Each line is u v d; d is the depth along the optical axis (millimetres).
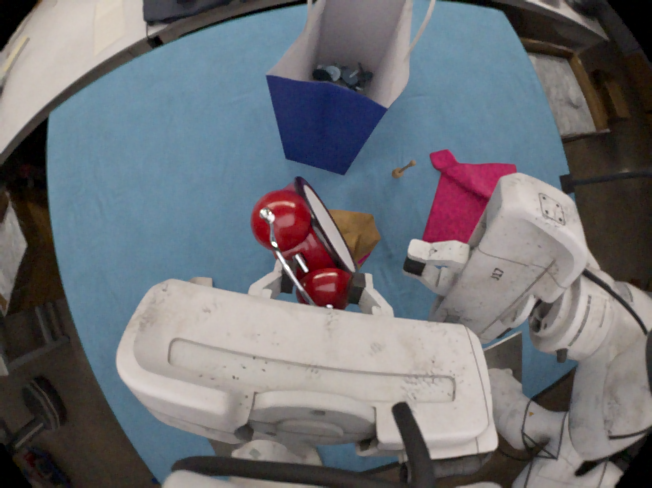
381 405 109
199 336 122
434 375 126
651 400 54
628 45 1299
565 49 788
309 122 350
